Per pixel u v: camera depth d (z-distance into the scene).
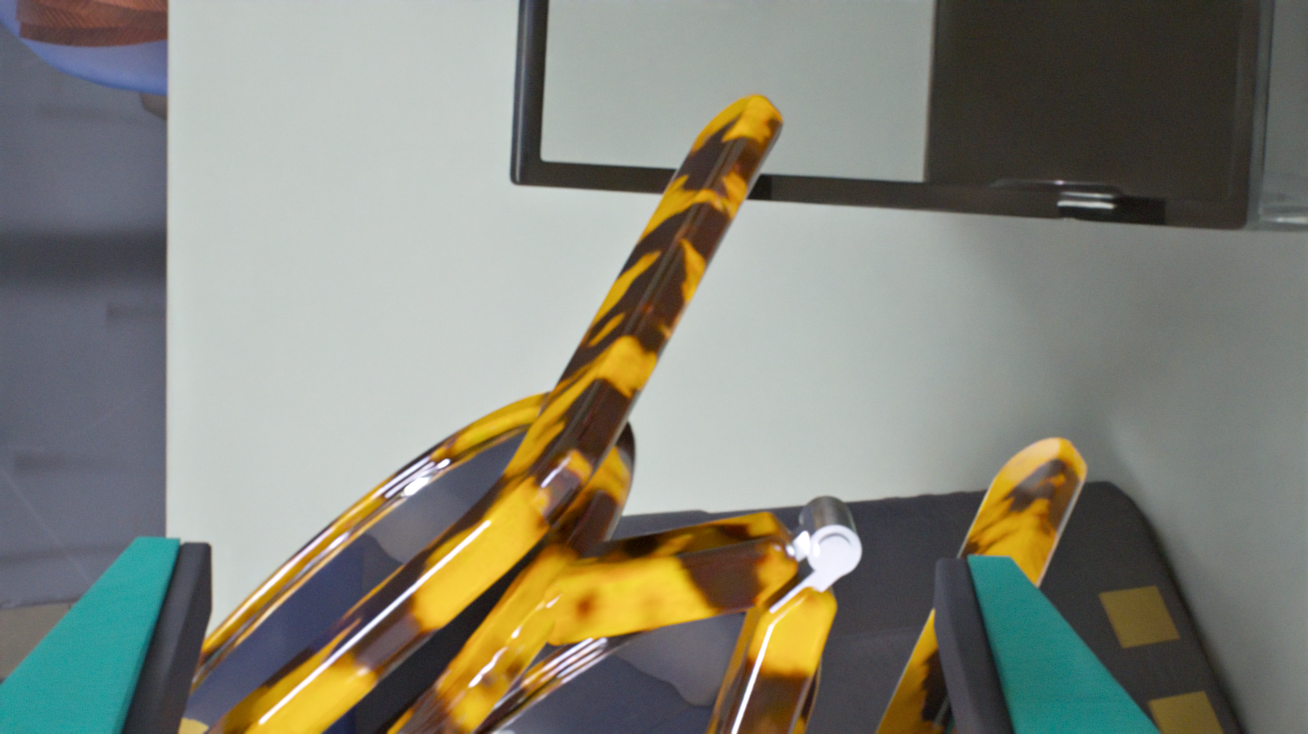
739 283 0.422
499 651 0.204
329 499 0.458
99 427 1.140
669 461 0.428
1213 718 0.379
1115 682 0.209
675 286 0.222
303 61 0.459
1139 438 0.393
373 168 0.453
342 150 0.456
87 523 1.136
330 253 0.457
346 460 0.456
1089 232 0.397
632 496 0.431
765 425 0.421
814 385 0.417
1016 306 0.402
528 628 0.205
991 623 0.218
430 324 0.448
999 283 0.403
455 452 0.242
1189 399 0.390
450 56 0.446
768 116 0.238
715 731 0.211
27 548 1.115
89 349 1.136
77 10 0.860
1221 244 0.388
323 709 0.209
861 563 0.342
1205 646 0.389
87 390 1.135
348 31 0.455
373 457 0.454
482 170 0.444
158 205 1.160
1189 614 0.390
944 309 0.407
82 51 0.878
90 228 1.135
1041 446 0.249
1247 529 0.386
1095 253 0.396
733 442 0.423
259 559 0.464
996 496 0.247
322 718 0.209
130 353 1.151
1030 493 0.243
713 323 0.425
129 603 0.217
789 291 0.419
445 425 0.447
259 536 0.464
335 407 0.457
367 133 0.454
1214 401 0.388
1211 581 0.389
